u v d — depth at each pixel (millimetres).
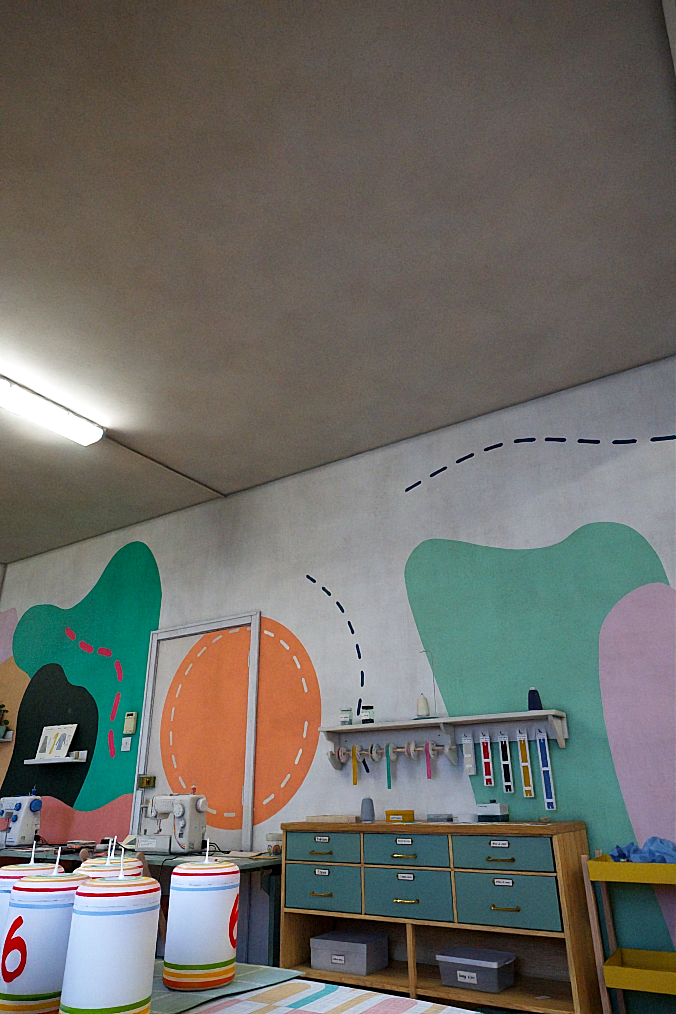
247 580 4364
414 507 3836
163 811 3587
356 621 3787
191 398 3594
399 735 3386
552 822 2756
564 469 3408
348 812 3414
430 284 2813
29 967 385
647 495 3133
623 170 2308
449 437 3870
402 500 3900
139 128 2139
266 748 3827
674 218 2505
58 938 395
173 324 3029
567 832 2574
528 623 3236
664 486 3105
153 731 4368
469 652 3351
